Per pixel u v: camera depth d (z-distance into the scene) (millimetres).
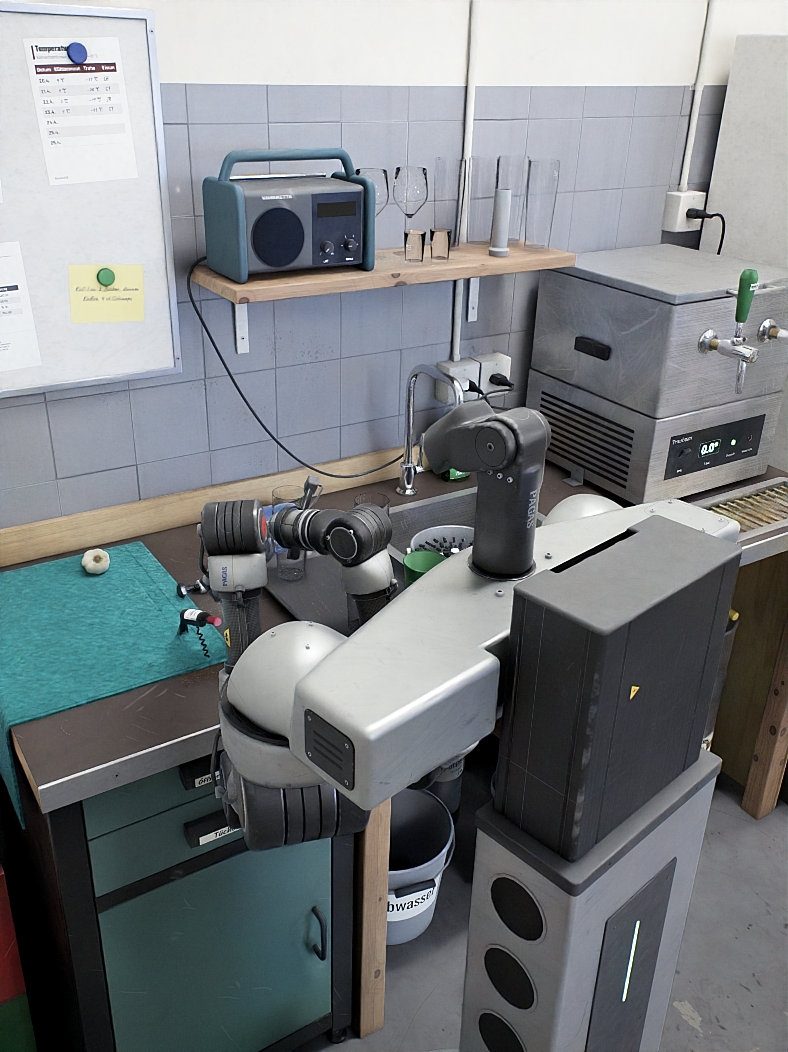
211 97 1692
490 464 892
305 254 1704
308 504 1476
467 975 1002
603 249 2318
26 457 1764
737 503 2179
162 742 1364
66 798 1302
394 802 2298
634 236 2356
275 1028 1832
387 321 2067
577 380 2159
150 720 1407
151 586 1743
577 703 794
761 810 2555
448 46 1896
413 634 844
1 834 2053
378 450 2191
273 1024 1824
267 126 1764
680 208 2335
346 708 747
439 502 2115
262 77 1726
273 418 2010
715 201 2353
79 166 1606
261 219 1634
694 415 2044
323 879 1740
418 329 2119
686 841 1000
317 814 887
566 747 817
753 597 2480
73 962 1498
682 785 953
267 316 1911
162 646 1571
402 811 2303
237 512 1246
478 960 979
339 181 1746
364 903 1807
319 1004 1877
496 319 2226
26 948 2151
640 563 849
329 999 1888
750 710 2572
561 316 2159
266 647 853
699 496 2177
